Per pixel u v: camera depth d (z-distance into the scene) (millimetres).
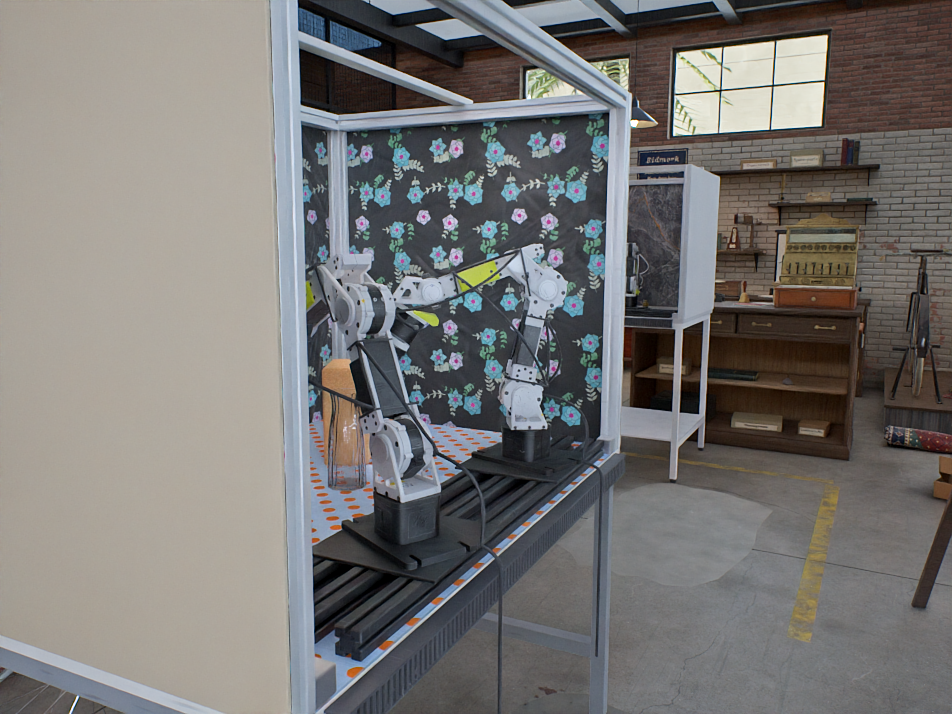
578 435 1959
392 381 1198
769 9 6813
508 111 1893
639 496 3798
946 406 5060
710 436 4829
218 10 705
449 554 1109
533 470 1535
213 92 720
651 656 2318
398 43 7378
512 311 1998
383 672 903
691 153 7316
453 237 2047
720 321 4726
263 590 771
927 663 2297
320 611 963
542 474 1520
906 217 6543
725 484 4004
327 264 1230
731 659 2305
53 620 929
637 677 2204
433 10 6914
